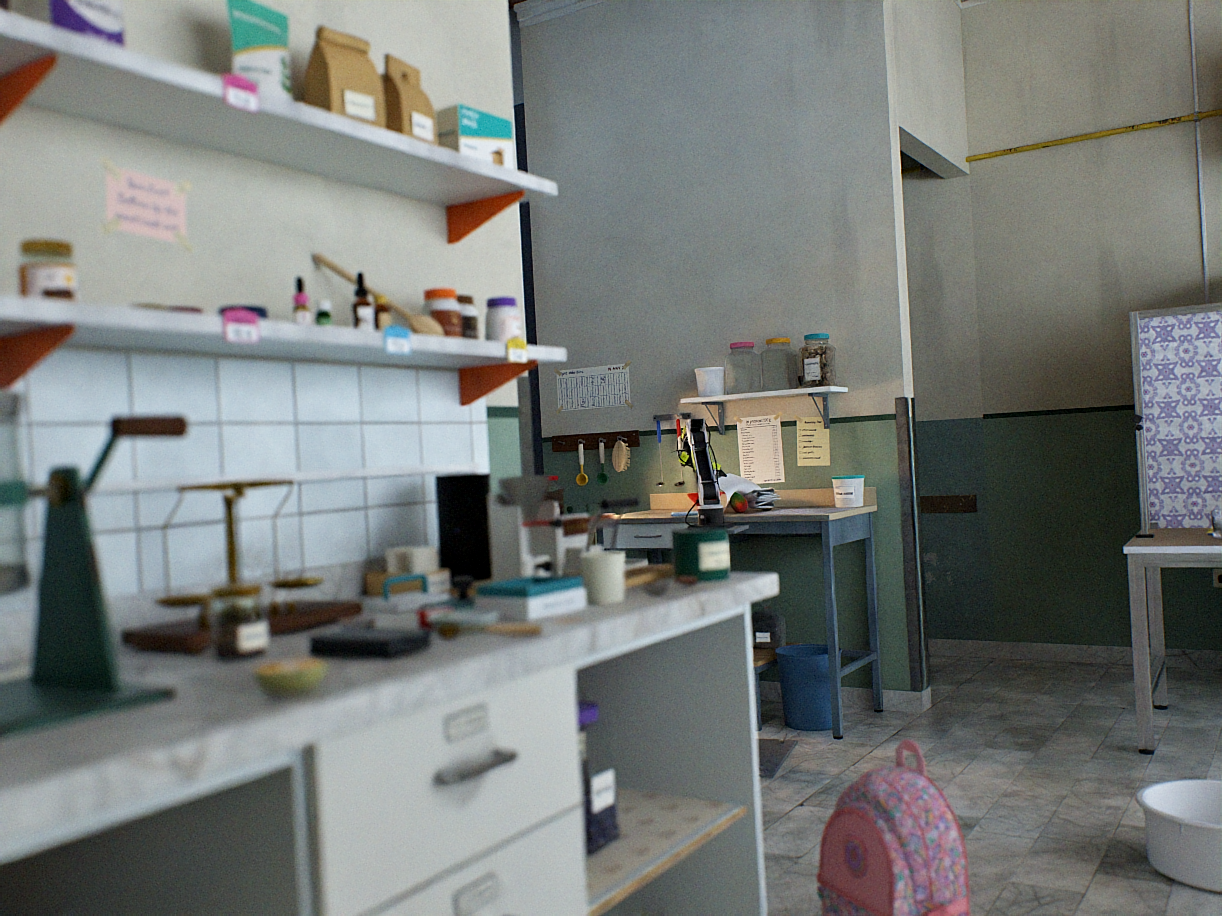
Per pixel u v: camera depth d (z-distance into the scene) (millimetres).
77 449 1507
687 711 1998
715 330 5034
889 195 4588
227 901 1138
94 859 1262
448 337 1856
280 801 1091
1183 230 5121
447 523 1969
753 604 4966
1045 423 5466
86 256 1543
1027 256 5492
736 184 4960
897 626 4614
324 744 1087
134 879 1222
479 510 1973
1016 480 5546
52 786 823
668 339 5167
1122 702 4562
